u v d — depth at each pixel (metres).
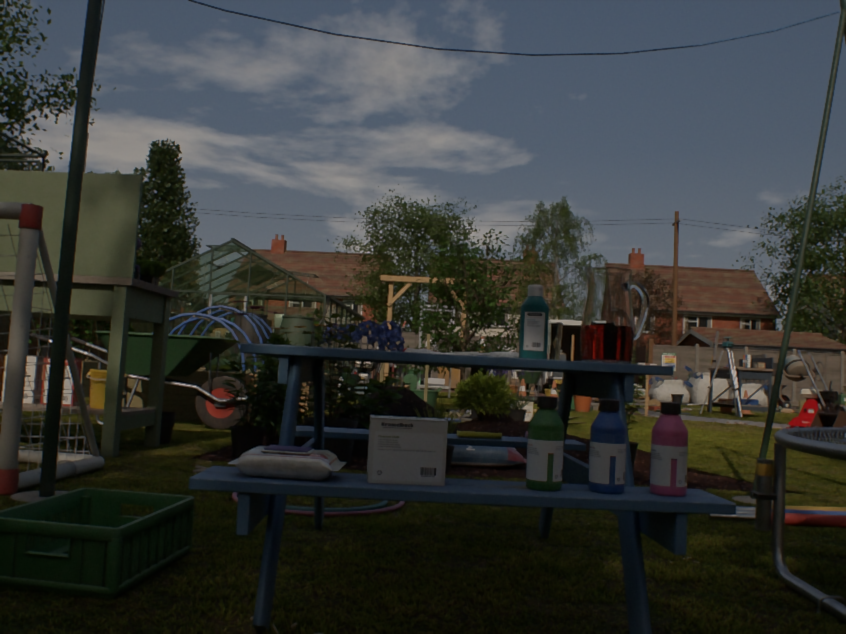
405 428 1.237
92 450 2.963
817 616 1.509
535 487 1.239
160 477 2.903
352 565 1.776
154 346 3.925
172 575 1.581
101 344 11.399
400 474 1.230
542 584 1.671
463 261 9.255
